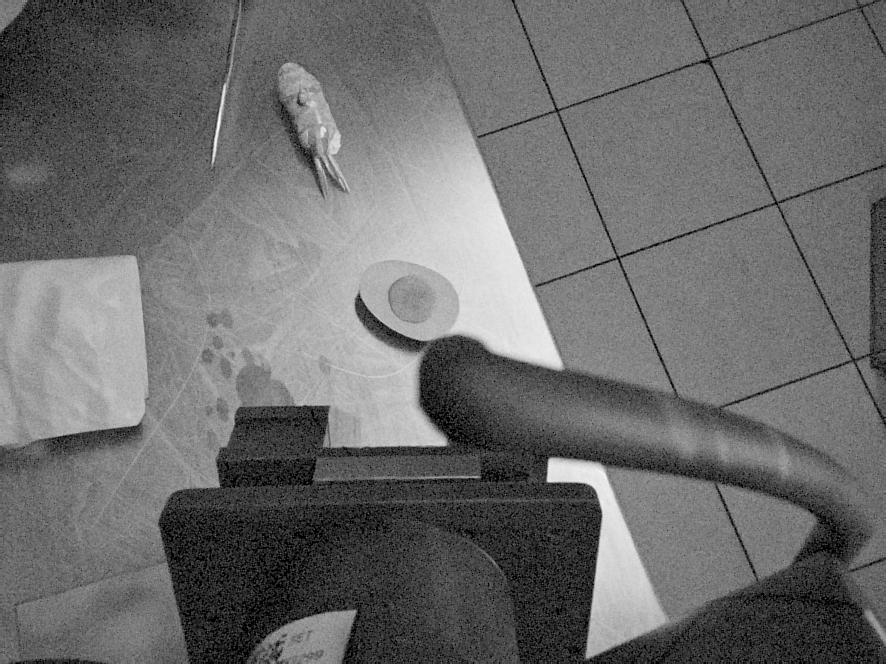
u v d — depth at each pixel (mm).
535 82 1487
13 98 479
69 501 425
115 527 422
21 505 424
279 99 467
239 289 453
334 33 492
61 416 404
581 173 1445
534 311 451
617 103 1478
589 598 194
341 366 443
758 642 99
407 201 467
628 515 1301
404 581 165
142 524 422
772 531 1298
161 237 460
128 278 433
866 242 1416
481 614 168
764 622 101
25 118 477
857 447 1331
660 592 1274
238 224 462
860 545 115
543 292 1390
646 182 1441
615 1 1528
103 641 399
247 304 451
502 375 53
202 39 490
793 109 1476
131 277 434
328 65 487
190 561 184
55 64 485
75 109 478
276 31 492
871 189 1440
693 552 1289
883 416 1344
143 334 438
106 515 423
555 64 1496
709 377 1357
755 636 100
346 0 498
